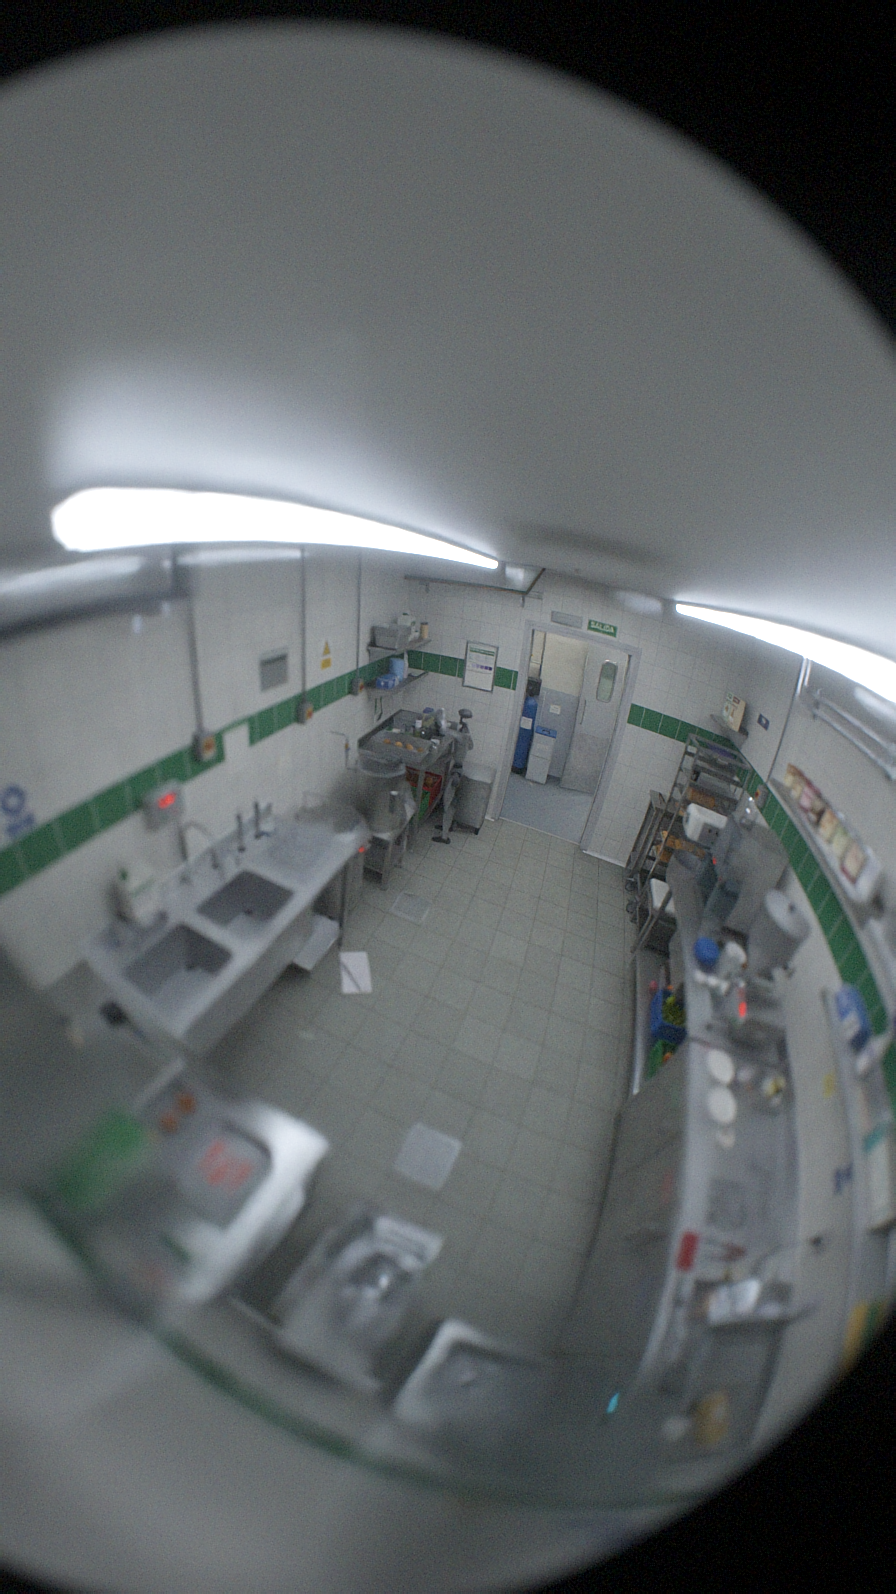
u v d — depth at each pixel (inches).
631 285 2.16
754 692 86.83
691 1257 23.42
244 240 3.30
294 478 26.56
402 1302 27.05
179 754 86.88
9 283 2.81
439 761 188.53
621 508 18.87
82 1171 28.14
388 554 137.99
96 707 67.18
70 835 69.74
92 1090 24.18
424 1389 23.56
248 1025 105.82
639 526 21.77
